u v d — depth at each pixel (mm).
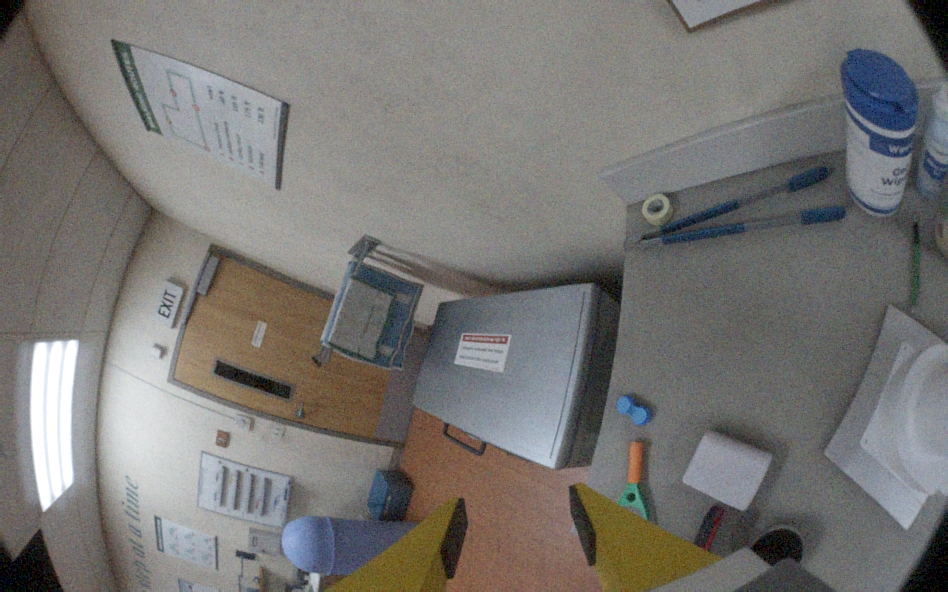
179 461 1429
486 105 428
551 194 607
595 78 323
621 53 272
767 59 165
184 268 1685
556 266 936
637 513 304
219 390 1758
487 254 991
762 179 301
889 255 105
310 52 357
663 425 338
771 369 239
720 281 338
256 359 1971
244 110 499
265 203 1008
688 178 402
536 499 1330
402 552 58
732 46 183
